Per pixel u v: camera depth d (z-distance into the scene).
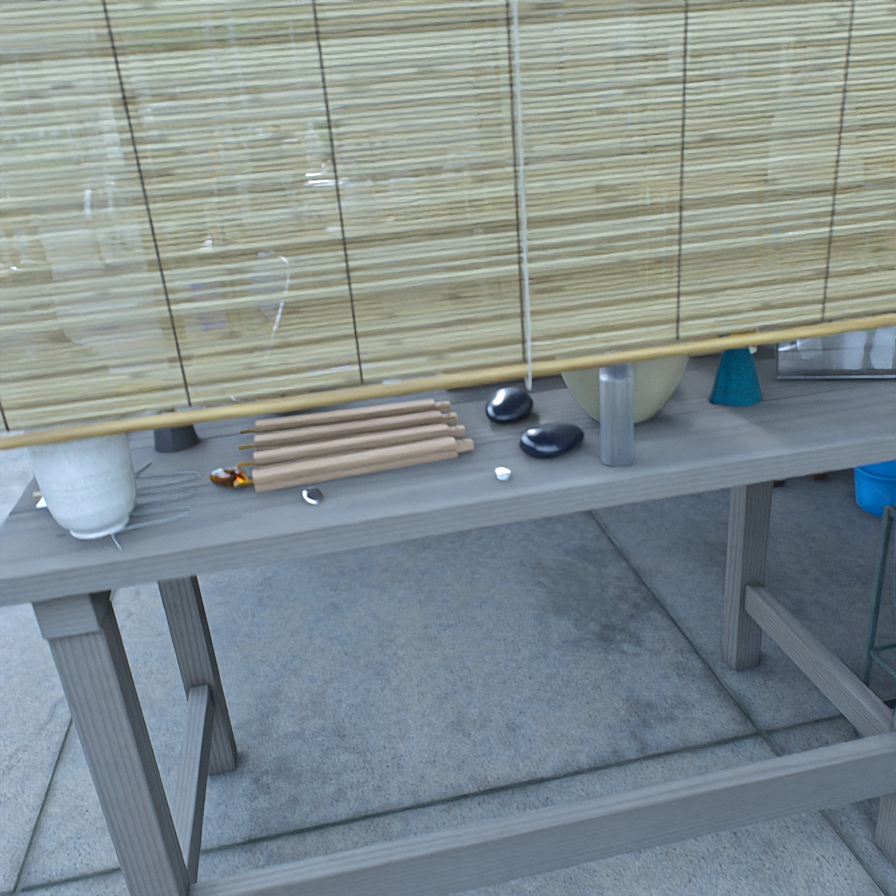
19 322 0.769
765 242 0.879
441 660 1.956
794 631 1.597
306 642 2.065
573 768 1.615
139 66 0.711
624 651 1.932
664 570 2.234
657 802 1.212
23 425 0.804
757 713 1.712
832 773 1.258
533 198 0.816
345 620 2.139
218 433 1.188
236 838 1.525
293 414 1.236
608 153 0.814
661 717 1.724
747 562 1.734
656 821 1.224
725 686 1.801
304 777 1.650
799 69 0.819
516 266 0.838
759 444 1.005
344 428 1.110
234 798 1.614
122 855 1.048
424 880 1.180
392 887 1.173
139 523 0.943
